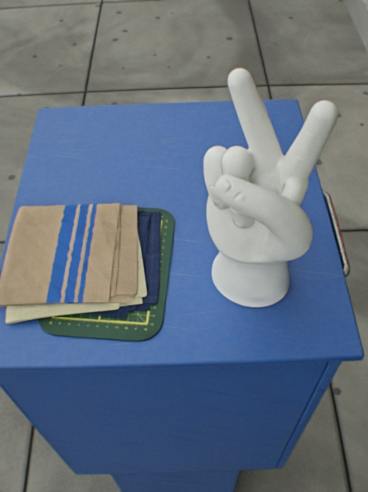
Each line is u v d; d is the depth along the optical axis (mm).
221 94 2388
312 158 384
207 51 2621
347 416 1440
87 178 656
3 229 1906
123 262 556
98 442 734
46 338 515
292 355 498
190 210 618
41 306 527
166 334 515
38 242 571
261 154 404
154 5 2946
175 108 741
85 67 2558
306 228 407
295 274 557
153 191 639
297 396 603
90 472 882
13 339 515
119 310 527
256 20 2812
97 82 2473
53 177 659
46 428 679
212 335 514
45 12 2936
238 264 501
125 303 530
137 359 499
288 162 398
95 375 537
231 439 736
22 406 610
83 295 528
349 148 2139
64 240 573
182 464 846
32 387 562
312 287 546
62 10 2943
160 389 572
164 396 590
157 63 2562
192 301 539
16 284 540
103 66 2559
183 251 580
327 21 2796
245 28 2759
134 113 736
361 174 2042
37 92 2438
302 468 1355
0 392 1508
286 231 400
